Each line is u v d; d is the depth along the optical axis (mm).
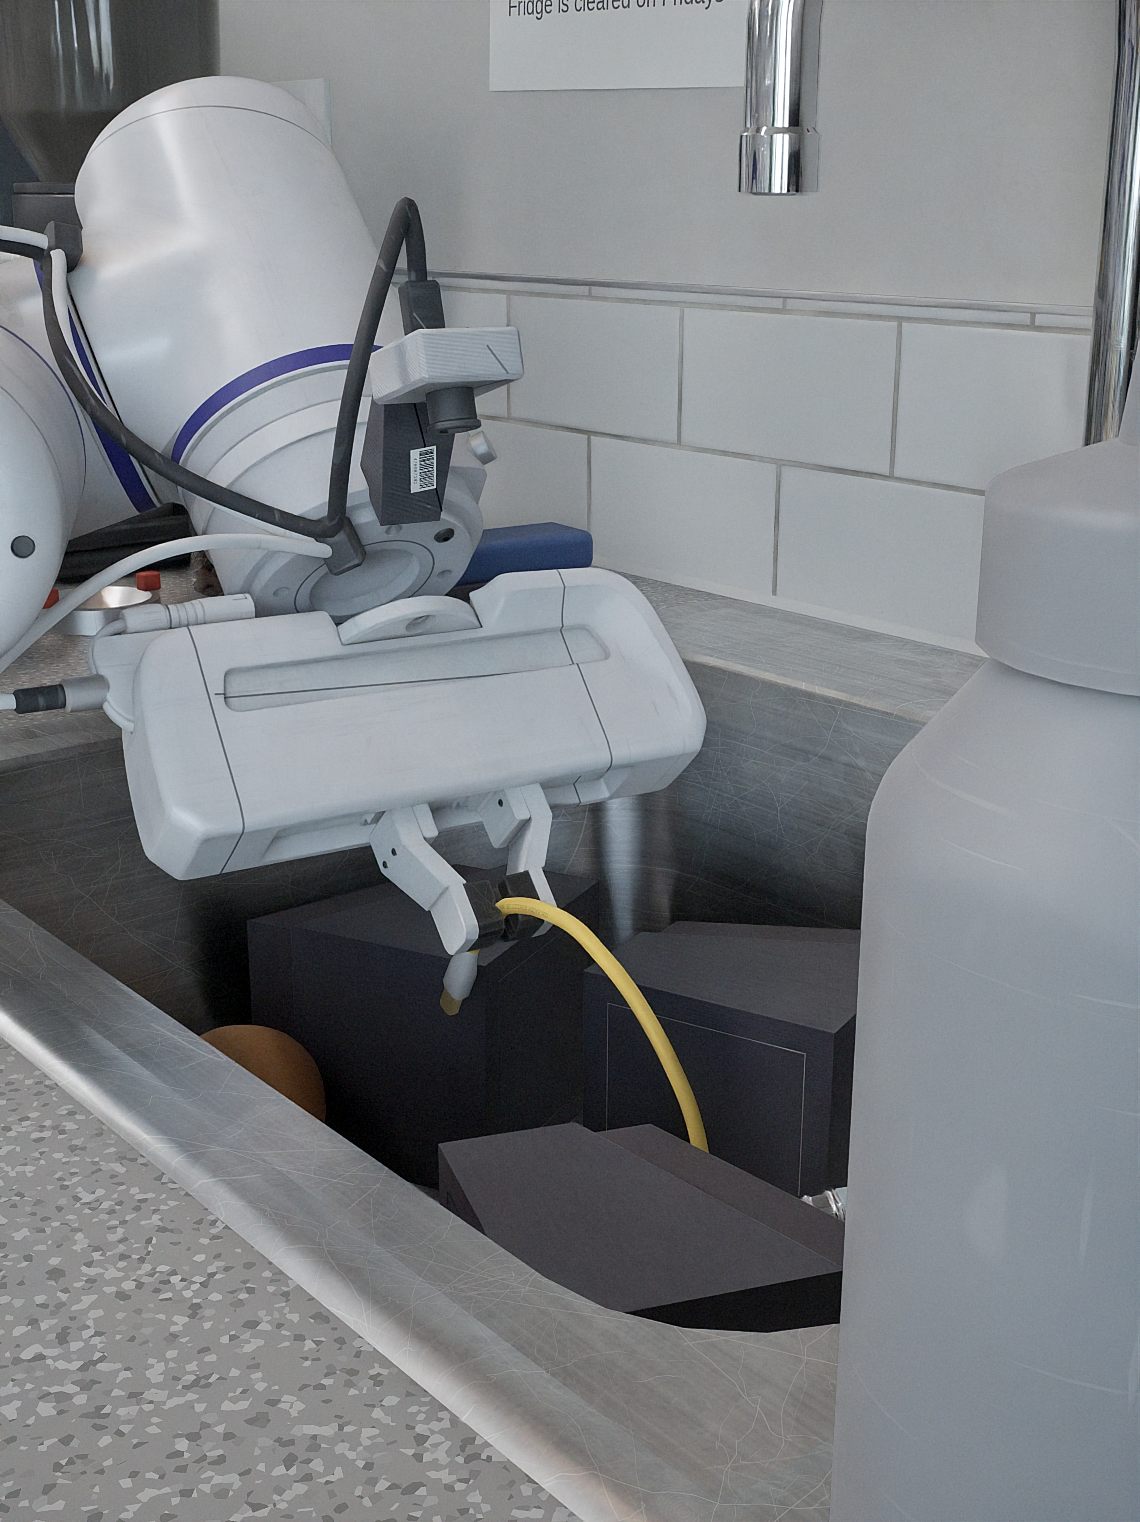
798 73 551
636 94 983
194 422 626
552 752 613
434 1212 384
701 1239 507
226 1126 419
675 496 1004
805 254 912
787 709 807
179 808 548
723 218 950
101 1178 401
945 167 837
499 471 1121
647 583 1014
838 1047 634
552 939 737
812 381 912
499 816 613
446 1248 371
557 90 1031
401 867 589
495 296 1093
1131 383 156
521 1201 526
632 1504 296
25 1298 358
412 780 585
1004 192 816
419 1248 371
